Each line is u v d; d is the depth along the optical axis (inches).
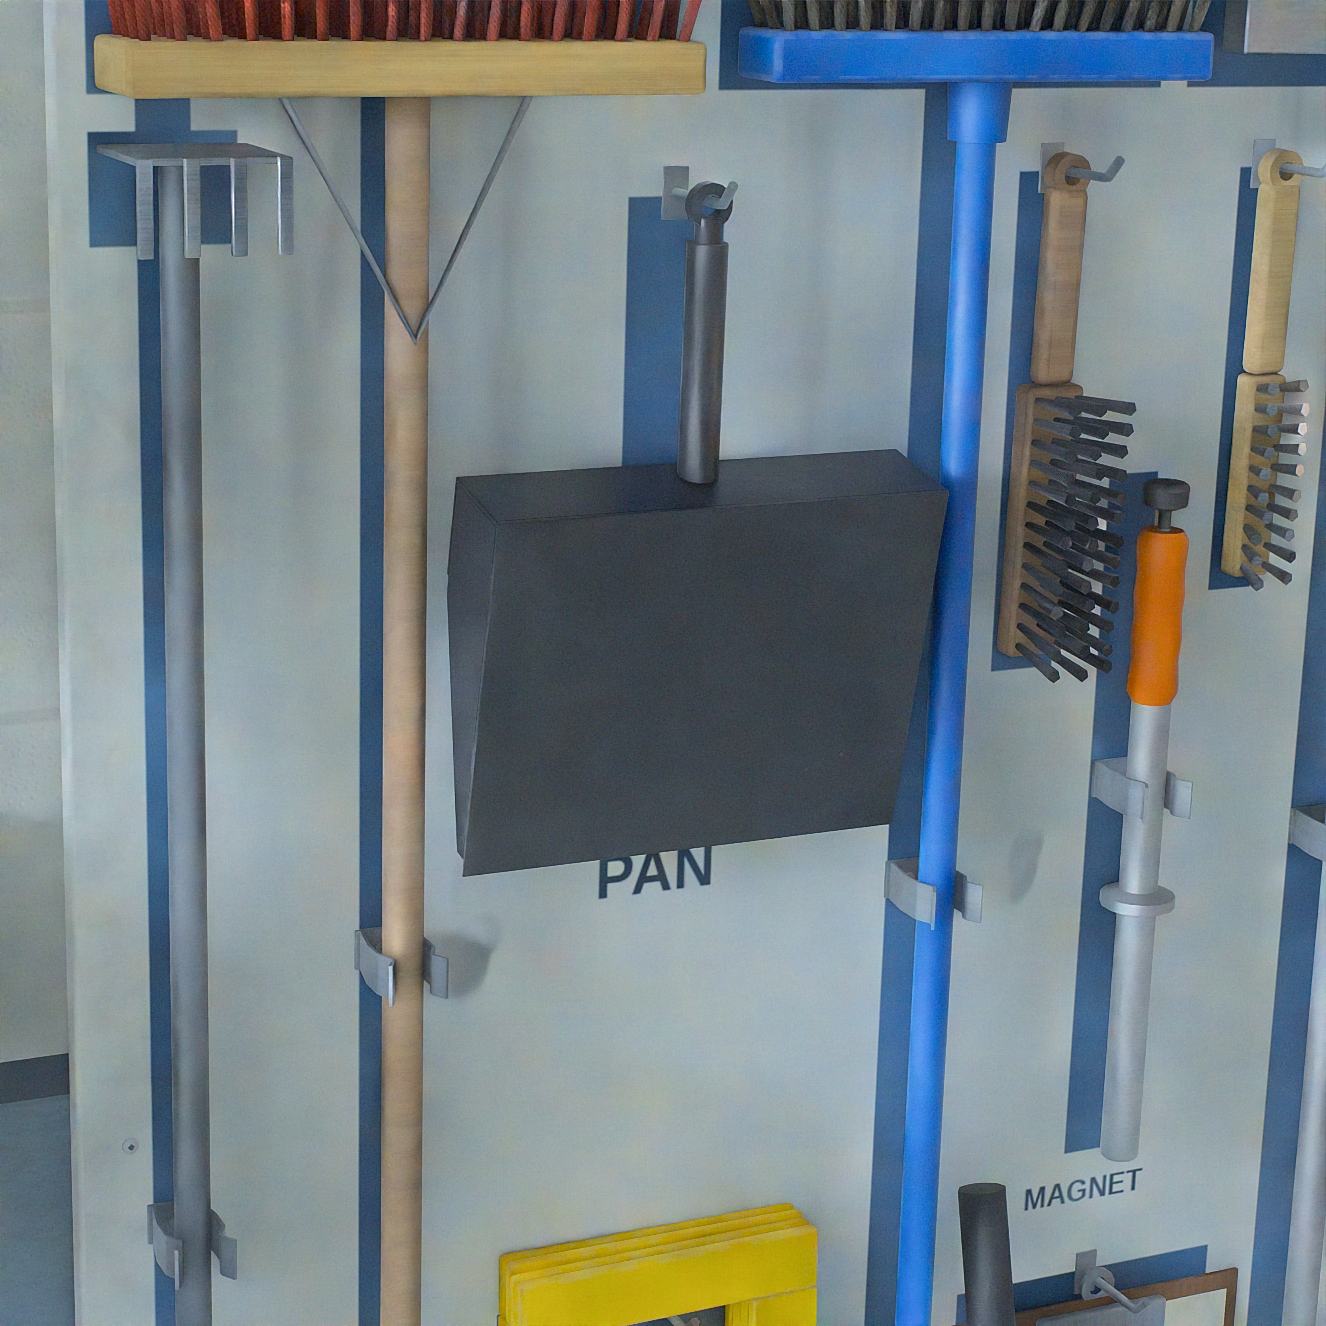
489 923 69.66
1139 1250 80.61
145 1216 67.71
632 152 66.46
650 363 67.91
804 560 67.37
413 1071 67.60
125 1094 66.77
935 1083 73.95
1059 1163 78.70
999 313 71.55
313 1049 68.50
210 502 64.24
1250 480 74.73
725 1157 74.11
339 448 65.20
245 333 63.66
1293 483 76.54
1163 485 72.67
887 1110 75.88
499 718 65.83
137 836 65.39
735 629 67.43
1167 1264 81.16
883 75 65.93
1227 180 73.41
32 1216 67.69
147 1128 67.20
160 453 63.50
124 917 65.72
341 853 67.59
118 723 64.57
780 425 69.74
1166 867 77.82
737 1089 73.76
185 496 62.04
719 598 66.86
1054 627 71.27
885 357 70.50
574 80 62.53
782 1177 74.99
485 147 64.95
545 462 67.39
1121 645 75.47
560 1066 71.43
